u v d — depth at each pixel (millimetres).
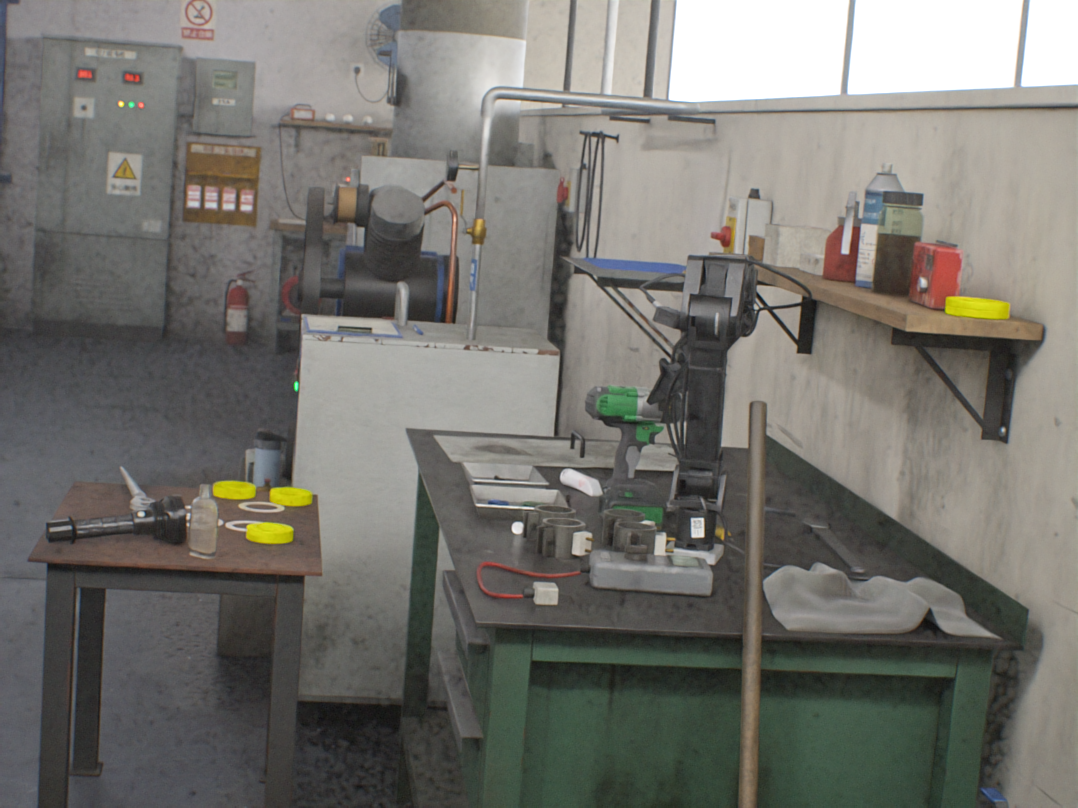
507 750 2557
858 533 3291
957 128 3097
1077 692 2510
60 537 3520
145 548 3564
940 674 2616
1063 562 2581
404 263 5417
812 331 3865
